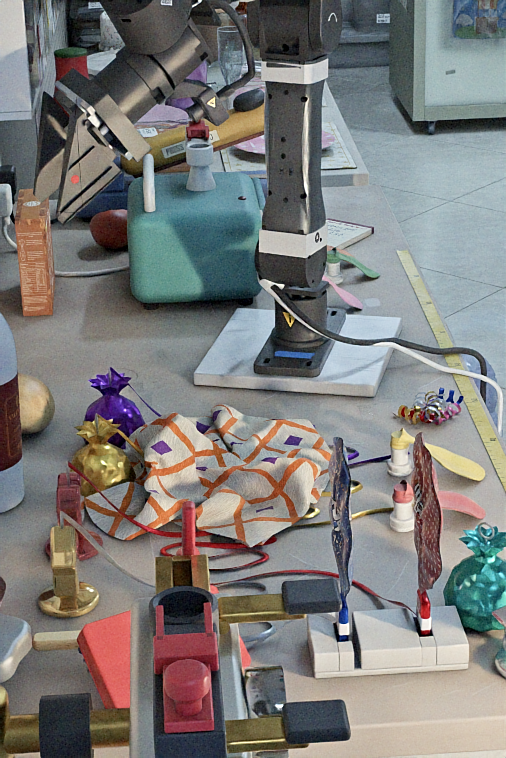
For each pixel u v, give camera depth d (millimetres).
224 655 924
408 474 1590
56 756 890
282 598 951
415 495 1267
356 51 7245
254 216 1981
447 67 6078
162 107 2996
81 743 889
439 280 4688
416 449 1254
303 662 1293
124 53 1443
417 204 5366
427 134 6180
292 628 1339
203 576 936
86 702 899
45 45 1754
